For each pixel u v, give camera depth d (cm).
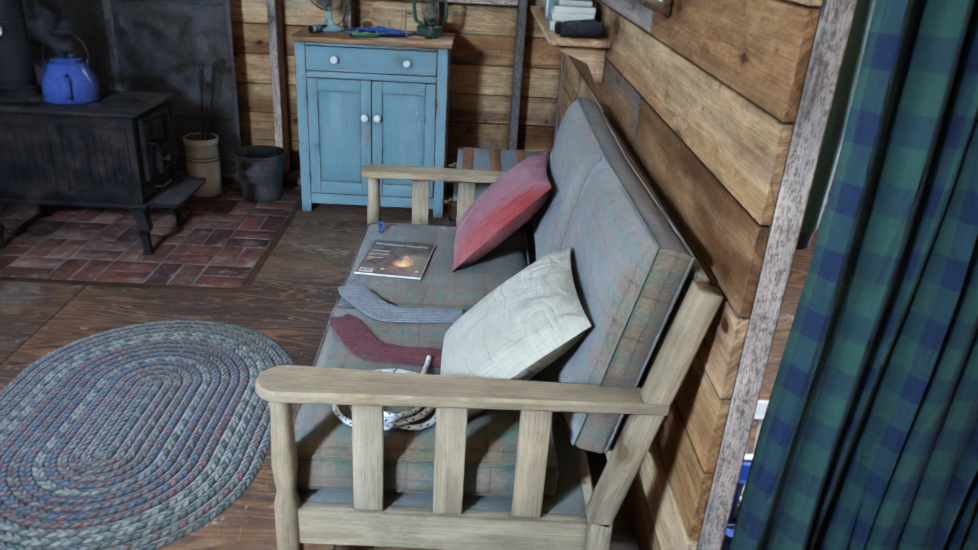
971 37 112.4
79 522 189.7
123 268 322.9
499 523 157.2
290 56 417.5
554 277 167.4
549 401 142.5
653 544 176.9
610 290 146.4
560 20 283.0
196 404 237.3
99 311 289.0
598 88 287.3
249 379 251.9
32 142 316.3
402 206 395.1
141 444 218.5
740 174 131.8
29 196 326.4
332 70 366.1
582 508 160.7
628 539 194.2
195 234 360.4
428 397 141.8
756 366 133.2
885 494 144.8
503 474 157.4
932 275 126.7
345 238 366.0
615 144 208.5
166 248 343.9
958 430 138.2
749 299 127.8
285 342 274.9
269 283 317.8
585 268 171.0
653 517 178.0
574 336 150.0
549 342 152.3
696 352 138.4
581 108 239.2
